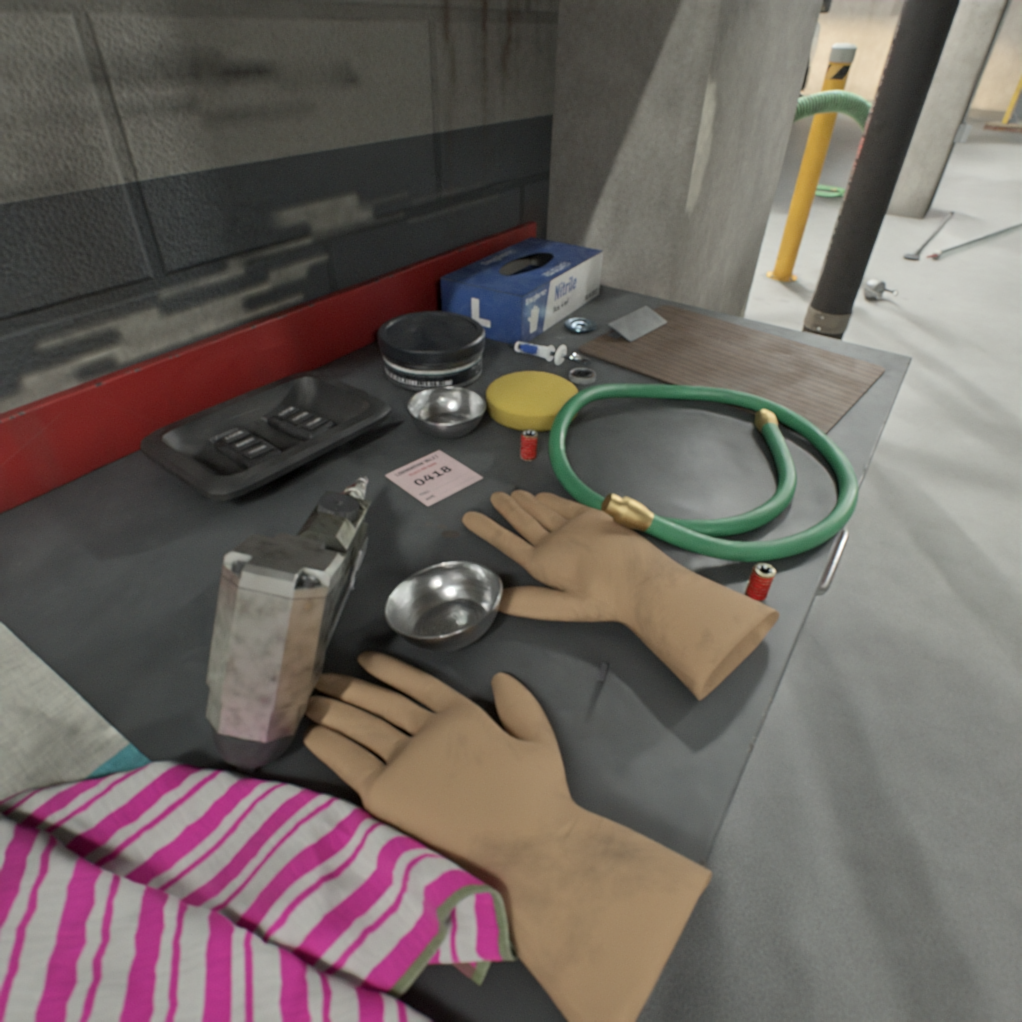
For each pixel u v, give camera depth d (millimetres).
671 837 333
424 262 852
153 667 410
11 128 457
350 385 727
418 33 726
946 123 4841
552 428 614
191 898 295
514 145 943
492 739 333
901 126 2108
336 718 365
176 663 413
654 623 412
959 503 2081
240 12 558
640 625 419
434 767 316
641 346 827
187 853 314
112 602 454
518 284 818
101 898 281
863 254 2362
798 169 6932
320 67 640
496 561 498
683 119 901
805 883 1144
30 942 262
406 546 510
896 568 1822
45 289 511
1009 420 2539
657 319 889
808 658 1554
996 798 1279
